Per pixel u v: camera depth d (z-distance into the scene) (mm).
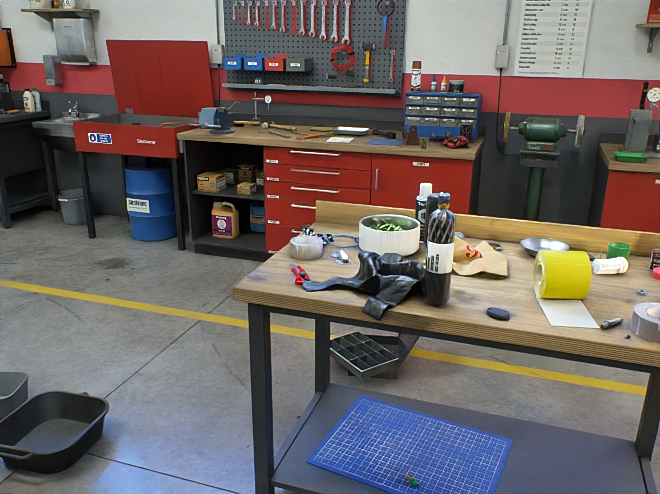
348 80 4255
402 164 3670
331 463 2007
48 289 3786
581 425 2503
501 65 3887
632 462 2031
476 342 1548
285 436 2415
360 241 1953
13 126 4902
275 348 3097
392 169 3701
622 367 1446
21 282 3890
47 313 3460
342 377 2839
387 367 2790
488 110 4048
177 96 4697
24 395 2582
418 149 3571
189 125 3935
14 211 5012
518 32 3825
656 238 1919
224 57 4340
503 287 1695
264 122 4569
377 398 2378
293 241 1910
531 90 3923
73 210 5027
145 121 4866
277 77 4418
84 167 4552
